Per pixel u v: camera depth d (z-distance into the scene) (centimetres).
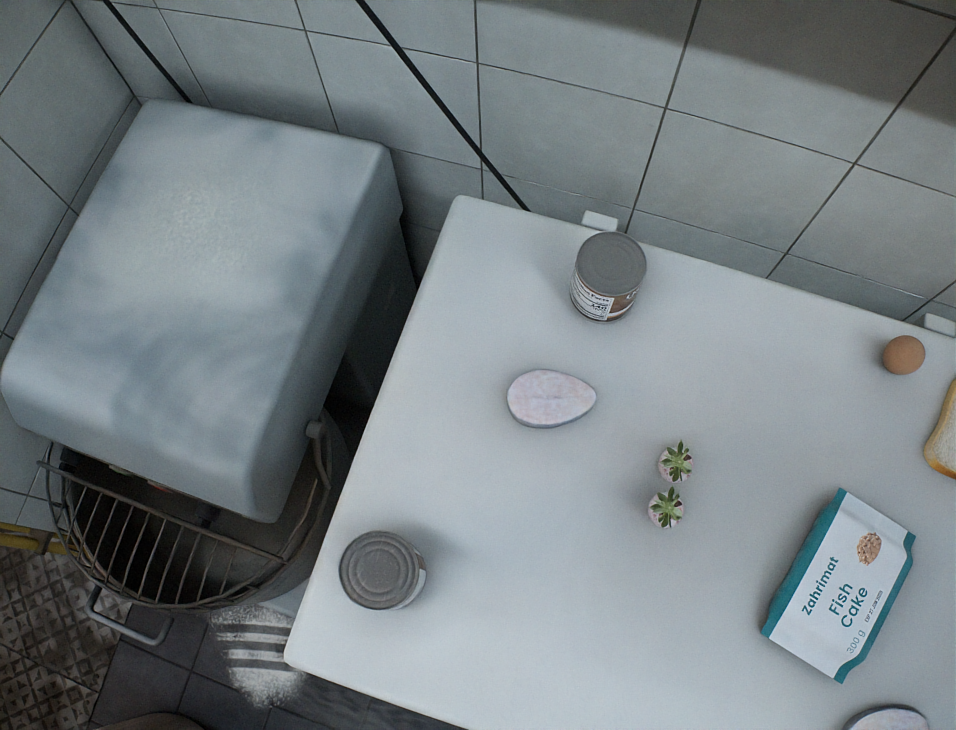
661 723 65.0
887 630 66.5
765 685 65.6
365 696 144.9
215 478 75.7
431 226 109.9
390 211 95.5
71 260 82.4
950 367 74.9
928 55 51.4
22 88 76.9
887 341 76.2
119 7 78.3
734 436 73.6
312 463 123.8
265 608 151.4
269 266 80.8
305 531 120.1
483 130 82.5
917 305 85.1
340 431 118.5
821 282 88.5
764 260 88.6
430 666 67.7
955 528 69.3
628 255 72.1
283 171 84.8
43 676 147.1
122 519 112.0
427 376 76.9
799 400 74.5
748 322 77.5
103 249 82.6
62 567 154.9
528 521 71.8
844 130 62.8
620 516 71.5
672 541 70.5
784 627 65.7
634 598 68.9
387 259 104.5
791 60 57.5
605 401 75.3
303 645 68.7
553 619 68.7
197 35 80.0
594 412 75.0
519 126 79.6
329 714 143.9
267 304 79.3
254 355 77.4
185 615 151.3
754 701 65.2
